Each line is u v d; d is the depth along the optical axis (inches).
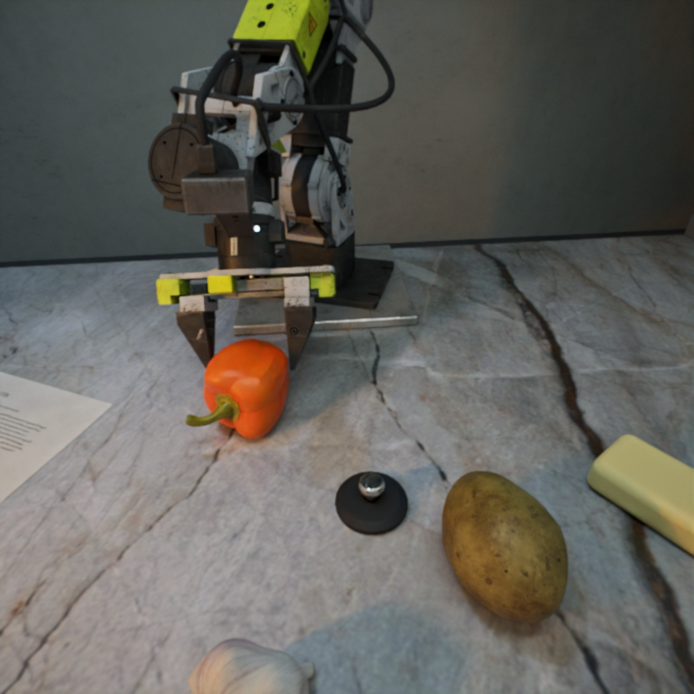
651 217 52.95
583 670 11.00
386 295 24.74
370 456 16.44
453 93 44.31
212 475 15.89
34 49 39.92
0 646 11.67
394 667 11.13
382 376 20.04
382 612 12.15
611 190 50.82
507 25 41.60
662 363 20.40
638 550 13.40
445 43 42.00
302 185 21.68
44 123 43.07
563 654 11.28
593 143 47.89
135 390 19.60
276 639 11.67
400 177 48.29
